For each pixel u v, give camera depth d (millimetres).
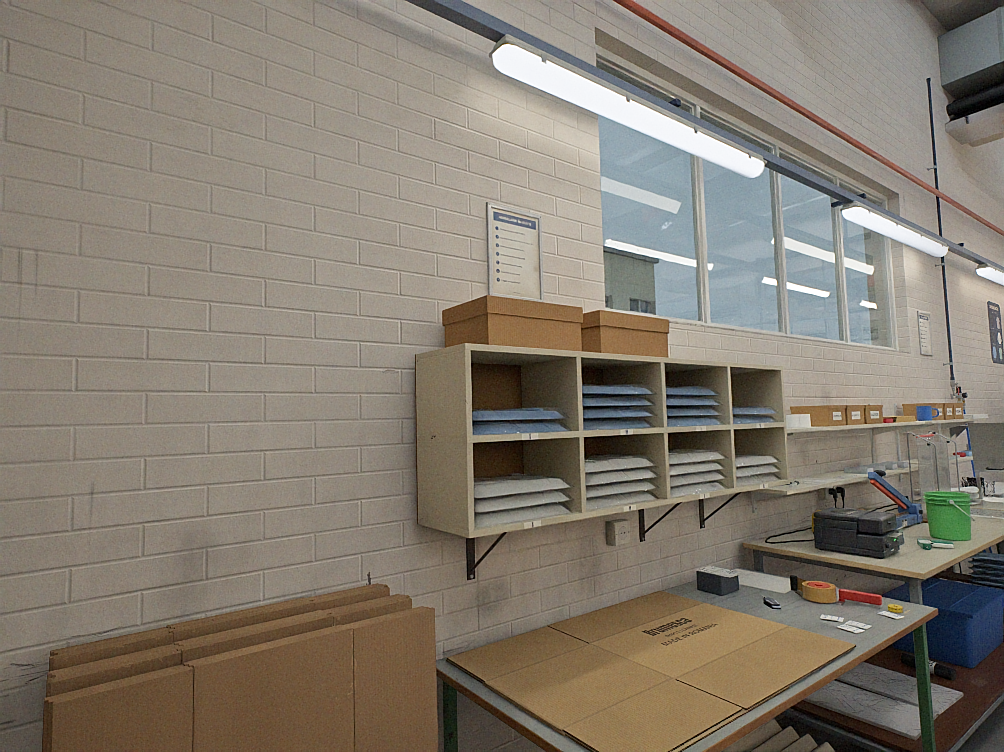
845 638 1745
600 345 1818
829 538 2420
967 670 2792
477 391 1838
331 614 1310
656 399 1985
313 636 1171
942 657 2894
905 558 2284
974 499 3577
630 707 1336
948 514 2579
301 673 1145
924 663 1972
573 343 1746
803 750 2206
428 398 1645
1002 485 4380
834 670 1532
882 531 2283
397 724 1253
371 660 1232
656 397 1986
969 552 2377
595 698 1382
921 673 1979
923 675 1974
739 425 2231
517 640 1757
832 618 1897
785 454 2429
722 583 2181
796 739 2297
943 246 4166
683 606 2033
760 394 2523
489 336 1565
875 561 2248
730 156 2552
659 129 2274
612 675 1503
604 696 1391
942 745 2175
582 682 1467
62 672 1036
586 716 1301
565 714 1311
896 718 2344
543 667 1561
